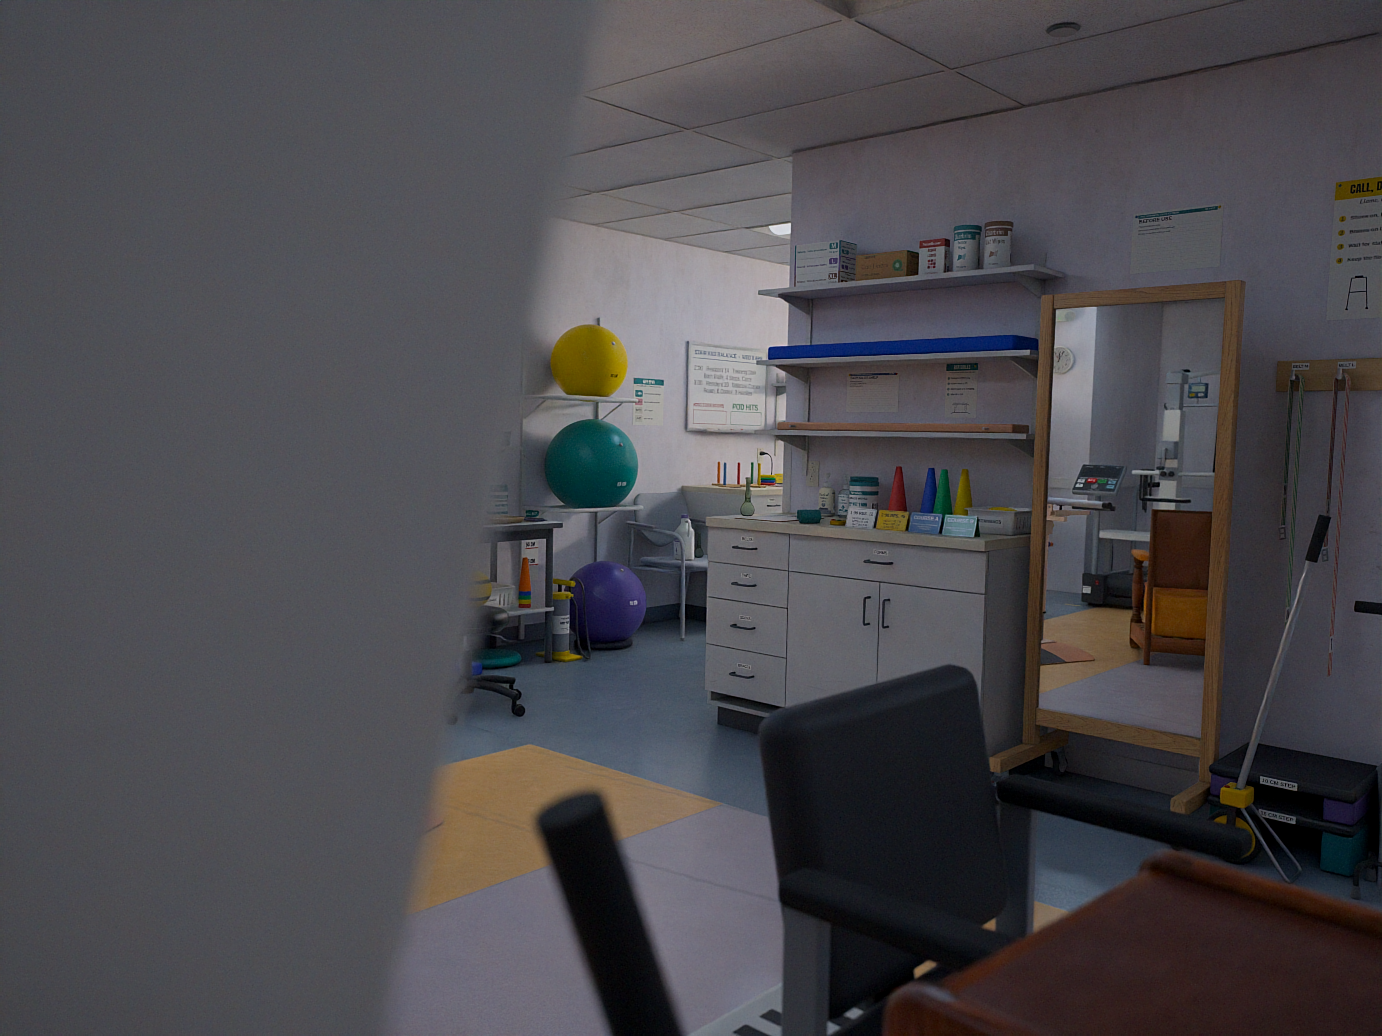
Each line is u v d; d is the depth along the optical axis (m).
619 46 3.723
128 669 0.160
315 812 0.194
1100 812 1.525
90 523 0.148
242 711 0.176
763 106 4.358
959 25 3.481
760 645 4.574
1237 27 3.478
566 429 6.498
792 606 4.456
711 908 2.974
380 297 0.166
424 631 0.196
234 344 0.153
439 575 0.194
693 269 7.567
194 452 0.155
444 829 3.521
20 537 0.143
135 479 0.150
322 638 0.181
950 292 4.537
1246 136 3.789
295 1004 0.208
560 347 6.448
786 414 5.114
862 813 1.371
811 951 1.241
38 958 0.167
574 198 6.103
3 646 0.147
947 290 4.546
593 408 6.977
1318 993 0.745
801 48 3.707
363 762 0.197
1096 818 1.528
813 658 4.397
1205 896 0.896
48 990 0.170
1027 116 4.294
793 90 4.152
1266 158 3.751
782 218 6.556
